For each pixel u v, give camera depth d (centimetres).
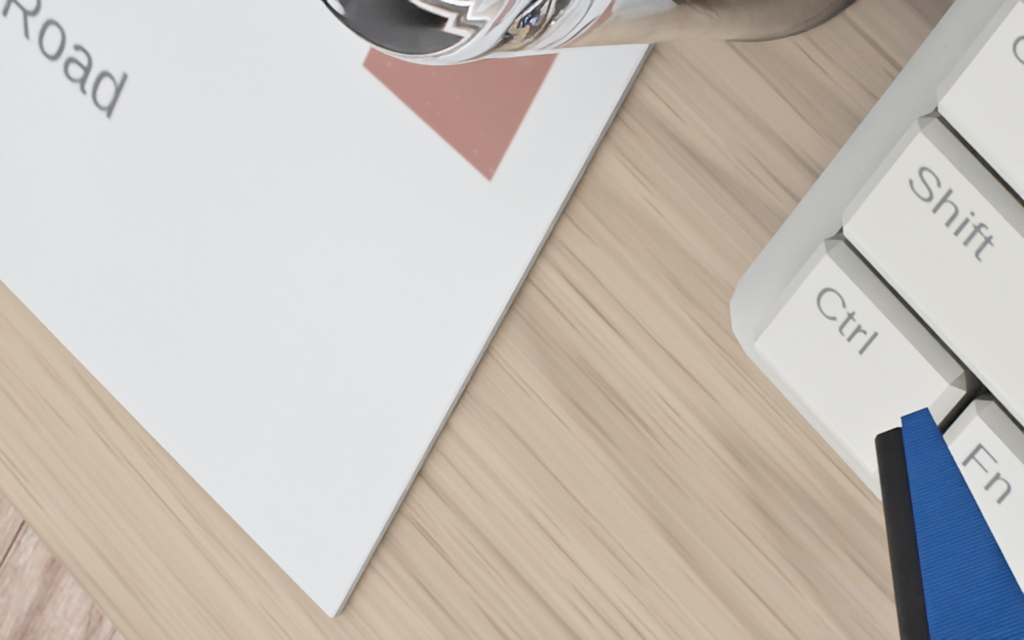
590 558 37.4
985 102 29.0
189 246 40.3
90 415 42.7
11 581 162.1
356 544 39.7
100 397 42.5
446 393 38.0
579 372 36.8
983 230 29.5
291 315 39.4
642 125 35.2
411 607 39.6
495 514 38.2
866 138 31.1
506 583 38.4
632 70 34.9
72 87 40.9
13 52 41.5
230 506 41.0
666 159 35.1
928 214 29.8
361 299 38.5
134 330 41.4
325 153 38.3
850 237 30.6
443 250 37.4
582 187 36.0
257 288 39.6
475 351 37.5
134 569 42.9
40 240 42.1
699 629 36.6
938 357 30.4
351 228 38.3
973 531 16.0
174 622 42.7
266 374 39.9
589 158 35.7
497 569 38.5
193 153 39.8
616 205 35.8
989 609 15.3
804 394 31.4
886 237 30.2
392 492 39.0
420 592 39.4
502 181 36.5
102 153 40.9
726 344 35.3
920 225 29.9
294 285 39.2
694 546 36.3
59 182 41.6
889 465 17.1
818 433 34.7
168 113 39.9
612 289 36.1
